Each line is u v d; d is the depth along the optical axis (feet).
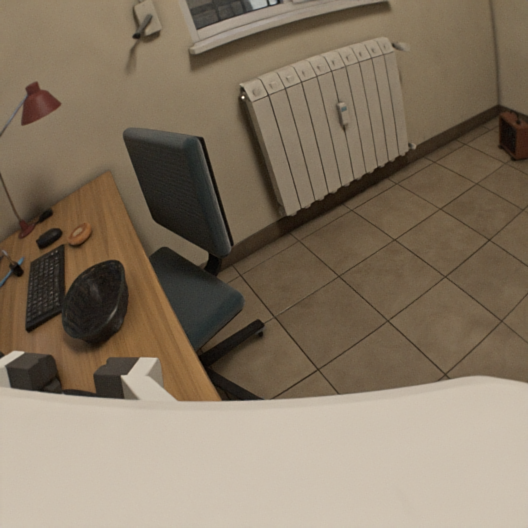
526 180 6.103
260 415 0.173
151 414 0.171
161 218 4.111
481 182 6.391
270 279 6.056
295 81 4.944
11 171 4.029
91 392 2.129
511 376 3.810
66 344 2.550
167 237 5.709
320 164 5.852
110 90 4.206
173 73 4.486
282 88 4.906
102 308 2.706
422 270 5.365
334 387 4.479
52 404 0.170
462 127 7.571
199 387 2.038
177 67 4.466
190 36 4.305
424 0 5.448
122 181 4.930
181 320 3.705
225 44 4.578
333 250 6.145
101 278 2.895
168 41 4.210
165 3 3.892
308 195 6.050
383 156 6.376
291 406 0.182
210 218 3.328
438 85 6.659
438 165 7.076
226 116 5.170
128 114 4.496
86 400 0.183
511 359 3.960
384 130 6.101
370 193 6.951
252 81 4.796
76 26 3.522
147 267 2.926
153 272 2.864
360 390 4.353
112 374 0.296
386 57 5.343
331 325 5.144
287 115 5.156
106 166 4.708
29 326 2.744
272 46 4.884
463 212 5.966
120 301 2.458
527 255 4.944
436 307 4.854
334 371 4.637
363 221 6.450
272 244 6.633
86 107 4.163
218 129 5.219
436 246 5.610
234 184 5.802
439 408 0.165
